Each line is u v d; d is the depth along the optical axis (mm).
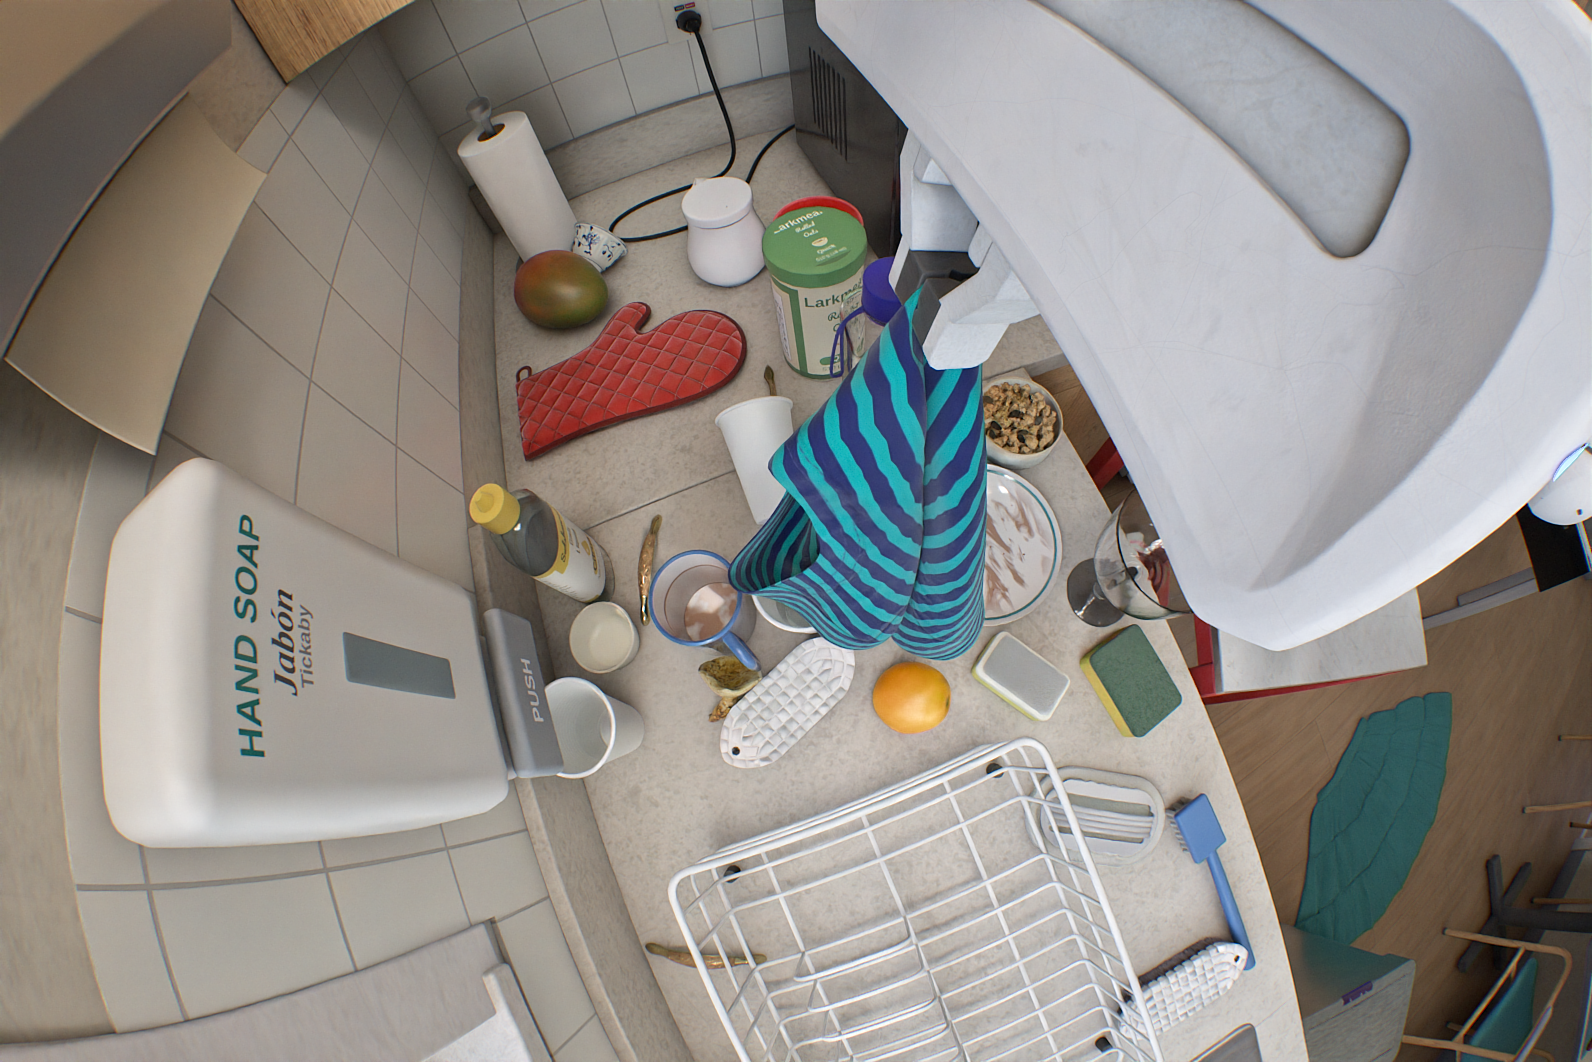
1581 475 144
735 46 673
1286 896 1013
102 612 102
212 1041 62
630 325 651
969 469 187
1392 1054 386
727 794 479
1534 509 197
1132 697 457
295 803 122
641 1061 310
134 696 85
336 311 332
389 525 354
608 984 341
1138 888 418
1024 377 619
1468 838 915
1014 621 522
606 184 803
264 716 123
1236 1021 341
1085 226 63
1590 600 1076
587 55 598
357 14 238
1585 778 778
